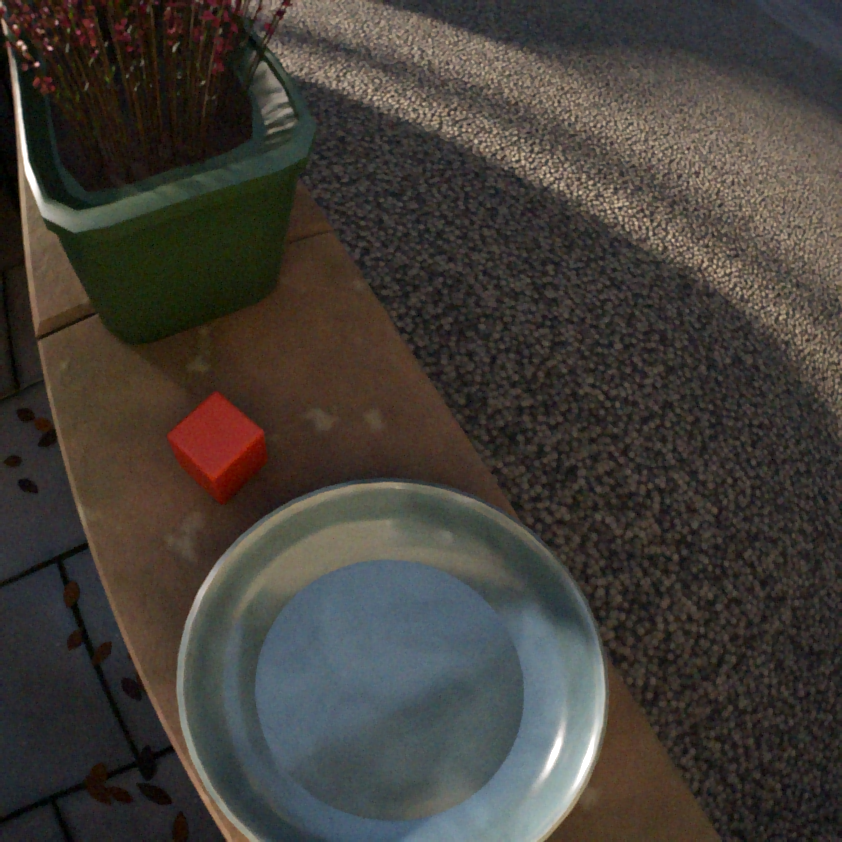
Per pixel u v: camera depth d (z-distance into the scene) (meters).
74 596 0.909
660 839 0.284
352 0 2.118
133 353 0.361
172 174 0.286
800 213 1.997
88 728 0.814
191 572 0.309
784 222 1.920
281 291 0.406
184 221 0.270
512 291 1.435
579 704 0.287
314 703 0.283
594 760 0.260
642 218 1.694
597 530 1.187
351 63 1.823
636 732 0.314
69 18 0.166
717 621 1.144
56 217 0.230
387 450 0.367
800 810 0.968
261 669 0.285
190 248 0.294
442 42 2.017
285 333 0.390
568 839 0.278
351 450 0.362
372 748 0.278
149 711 0.858
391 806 0.265
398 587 0.320
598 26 2.463
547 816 0.246
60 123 0.294
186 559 0.311
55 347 0.351
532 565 0.314
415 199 1.525
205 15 0.196
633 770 0.303
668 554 1.193
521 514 1.171
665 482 1.273
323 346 0.392
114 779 0.785
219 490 0.310
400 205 1.503
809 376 1.548
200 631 0.258
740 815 0.951
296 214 0.443
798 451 1.404
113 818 0.752
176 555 0.311
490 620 0.321
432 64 1.908
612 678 0.327
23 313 1.137
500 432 1.246
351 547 0.319
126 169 0.280
